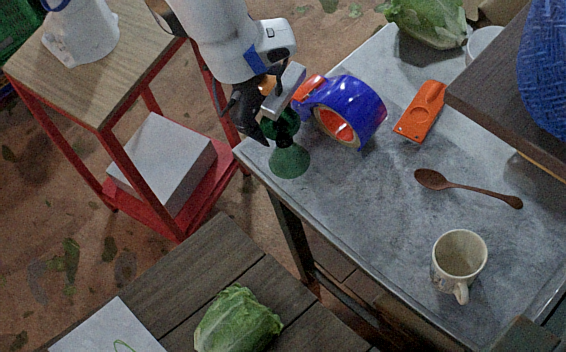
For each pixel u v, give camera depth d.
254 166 0.954
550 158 0.399
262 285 0.822
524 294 0.748
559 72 0.349
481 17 1.208
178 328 0.754
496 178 0.913
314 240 1.606
